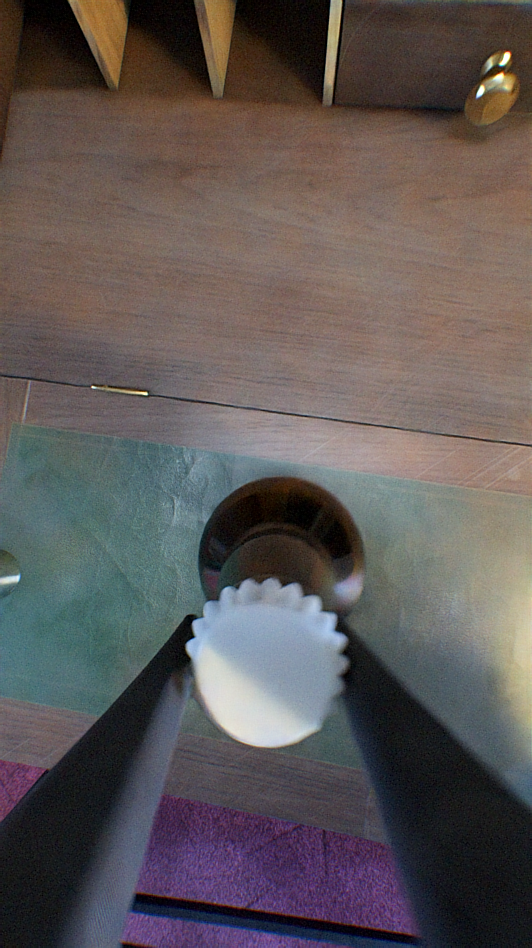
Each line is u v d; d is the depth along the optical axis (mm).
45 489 319
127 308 321
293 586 74
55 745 309
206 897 1007
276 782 295
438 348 301
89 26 286
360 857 984
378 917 975
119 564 311
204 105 325
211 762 299
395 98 303
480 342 299
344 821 290
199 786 299
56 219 330
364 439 302
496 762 283
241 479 307
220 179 320
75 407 320
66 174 331
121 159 328
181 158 324
